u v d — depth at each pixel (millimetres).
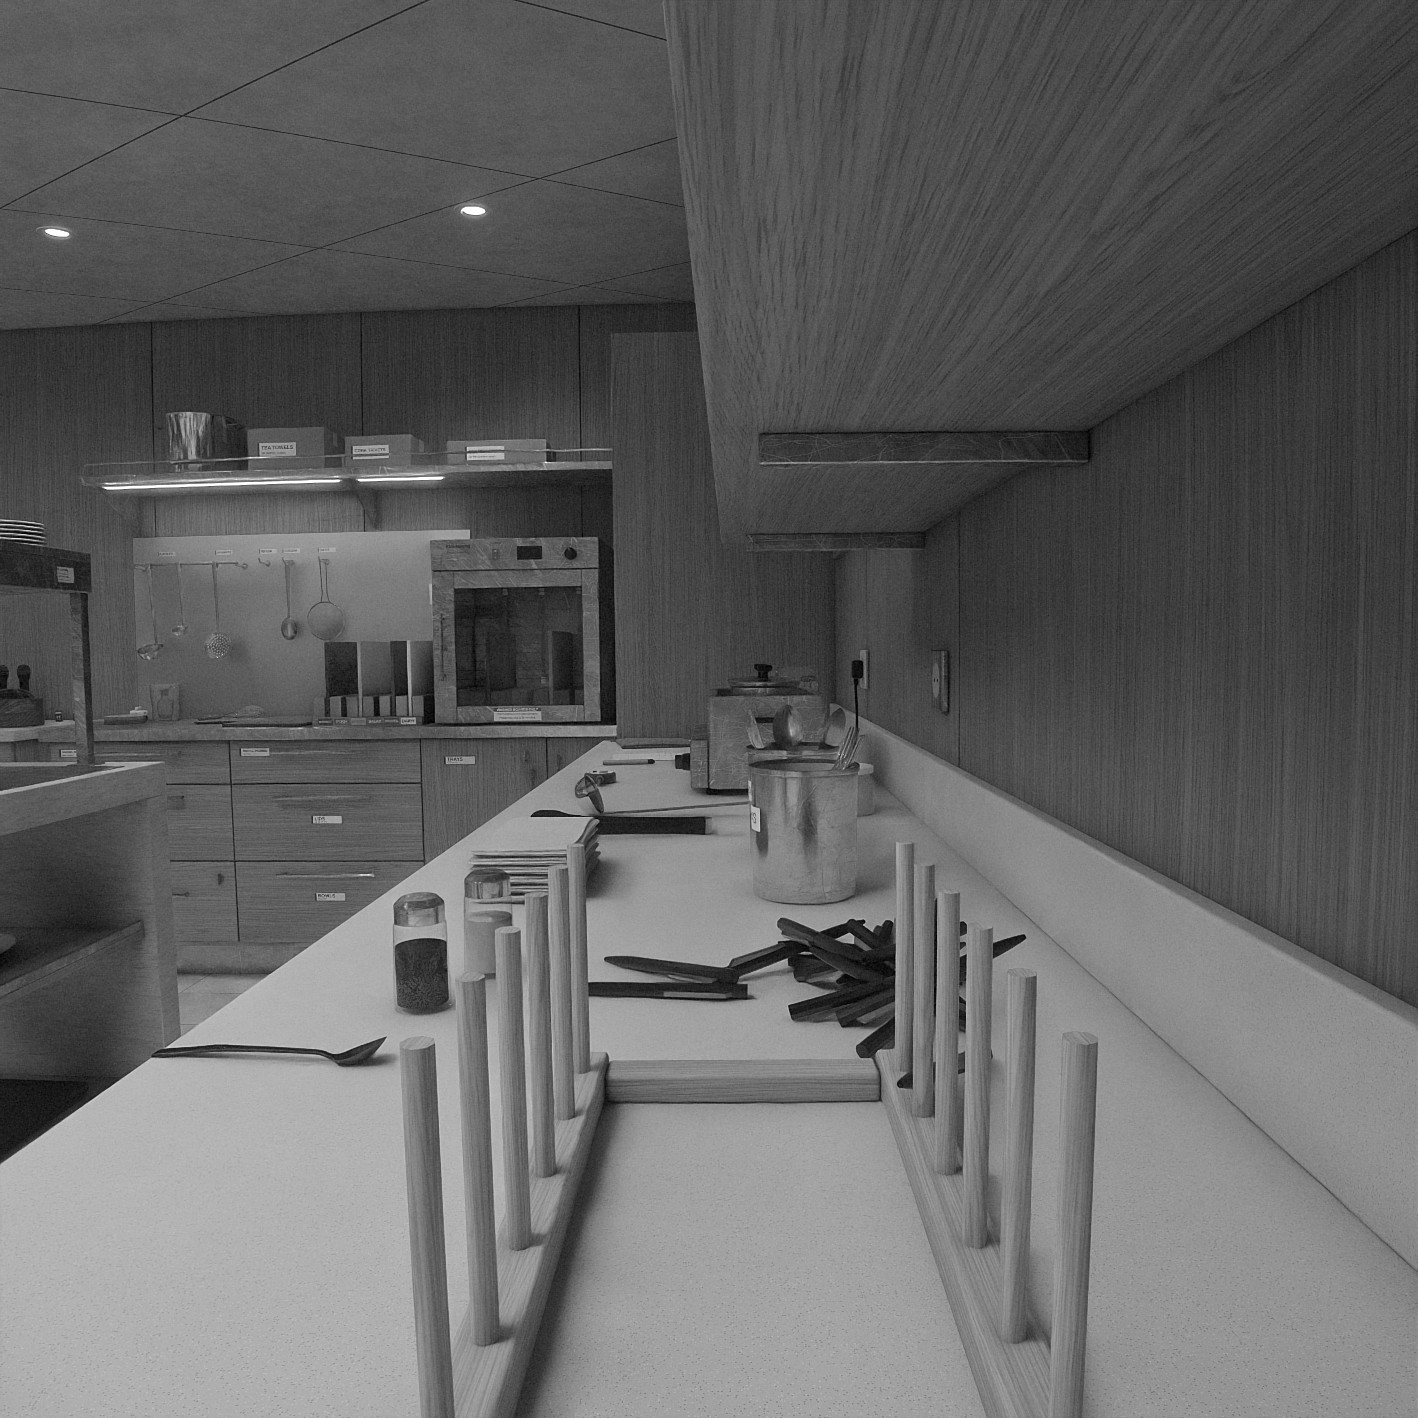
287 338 4043
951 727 1348
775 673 2880
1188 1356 345
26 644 4135
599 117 2571
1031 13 265
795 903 1004
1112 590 765
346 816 3551
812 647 2874
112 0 1997
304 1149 508
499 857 1022
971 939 377
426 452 3713
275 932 3581
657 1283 397
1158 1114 535
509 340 4032
